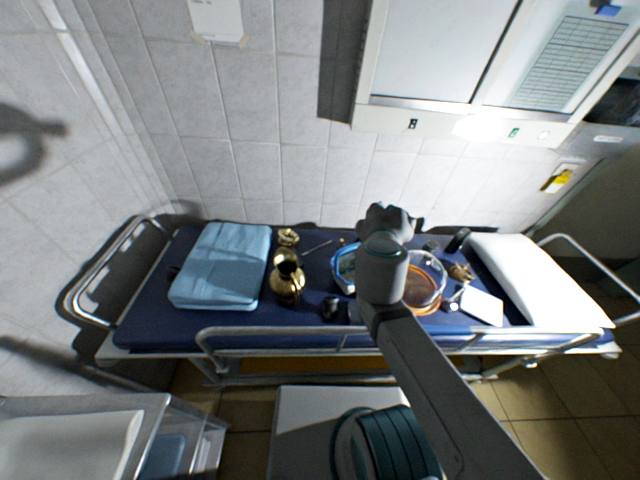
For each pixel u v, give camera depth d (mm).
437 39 658
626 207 1478
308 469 465
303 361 1188
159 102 808
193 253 868
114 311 875
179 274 795
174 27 670
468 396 217
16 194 565
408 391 246
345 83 788
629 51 686
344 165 1013
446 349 713
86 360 767
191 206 1144
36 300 615
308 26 680
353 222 1265
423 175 1065
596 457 1214
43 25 603
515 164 1042
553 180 1114
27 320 597
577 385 1469
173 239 1019
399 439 334
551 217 1279
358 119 796
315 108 842
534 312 831
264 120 865
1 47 526
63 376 693
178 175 1017
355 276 347
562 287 886
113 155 844
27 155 583
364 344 778
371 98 751
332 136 918
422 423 225
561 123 834
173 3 635
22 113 569
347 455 413
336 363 1196
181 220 1200
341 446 424
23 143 574
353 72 767
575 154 936
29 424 490
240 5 643
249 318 785
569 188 1152
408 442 332
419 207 1205
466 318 863
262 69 751
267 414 1219
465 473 174
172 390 1257
